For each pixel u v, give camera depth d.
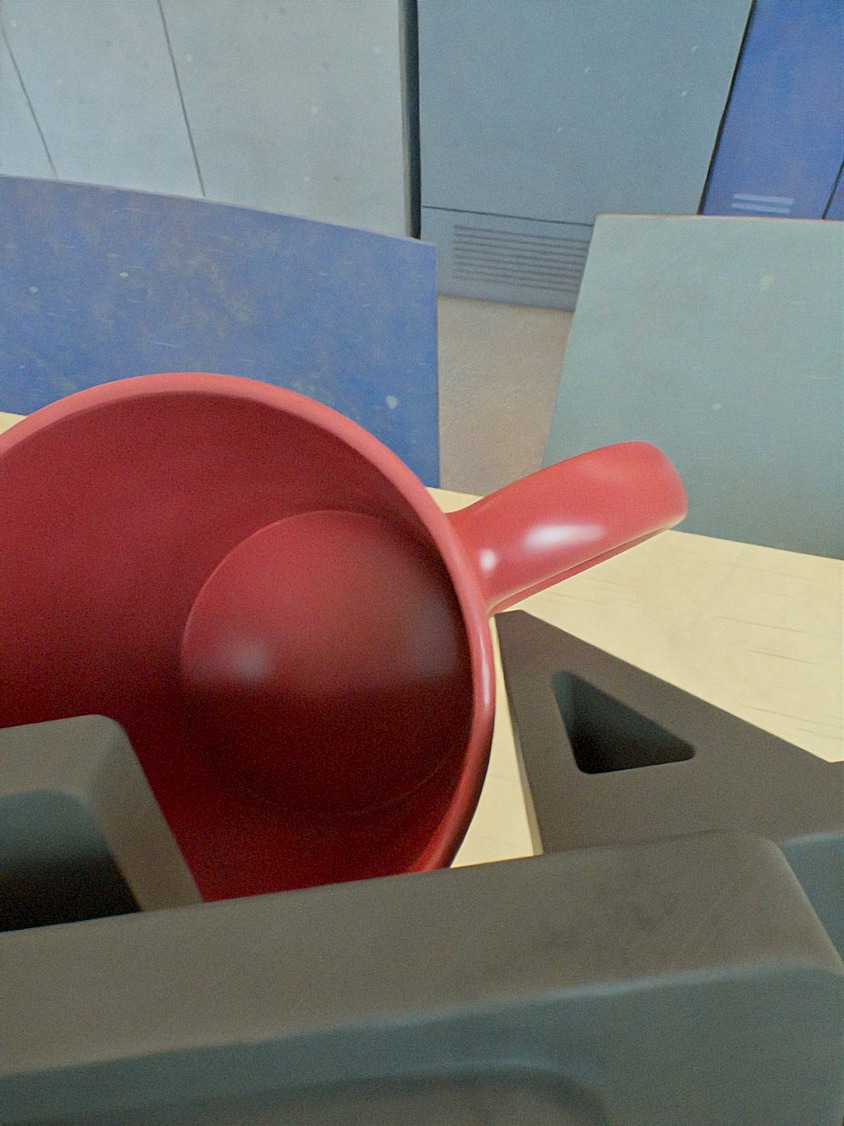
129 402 0.098
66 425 0.099
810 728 0.303
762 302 0.492
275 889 0.131
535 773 0.075
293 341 0.520
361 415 0.531
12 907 0.051
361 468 0.112
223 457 0.130
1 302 0.563
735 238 0.469
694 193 1.587
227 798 0.173
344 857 0.143
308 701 0.184
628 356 0.517
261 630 0.186
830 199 1.638
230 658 0.186
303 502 0.177
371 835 0.154
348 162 1.704
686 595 0.348
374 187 1.732
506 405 1.620
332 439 0.099
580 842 0.067
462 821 0.087
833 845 0.064
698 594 0.348
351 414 0.535
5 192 0.511
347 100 1.606
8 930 0.052
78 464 0.110
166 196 0.489
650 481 0.109
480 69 1.516
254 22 1.539
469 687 0.182
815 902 0.067
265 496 0.164
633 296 0.491
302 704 0.184
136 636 0.163
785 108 1.527
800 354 0.512
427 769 0.180
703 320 0.501
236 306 0.520
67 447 0.104
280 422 0.104
